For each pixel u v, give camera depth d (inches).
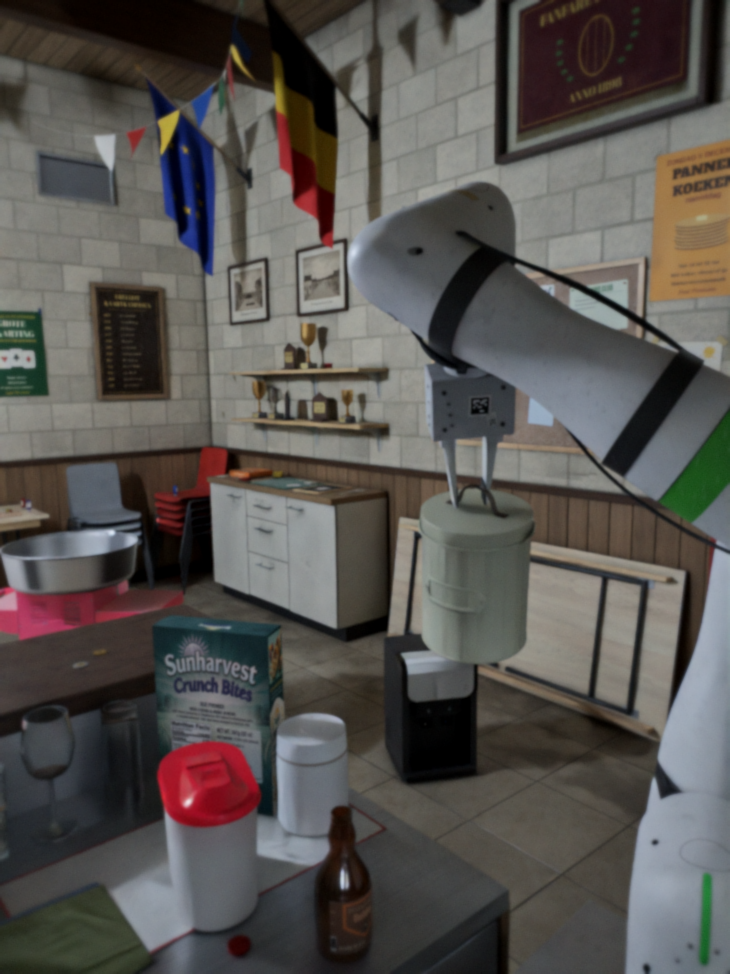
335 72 182.48
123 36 161.24
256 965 34.77
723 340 118.47
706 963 26.02
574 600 142.27
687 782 32.98
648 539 131.82
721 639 32.17
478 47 149.10
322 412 194.07
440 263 27.13
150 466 235.83
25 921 37.05
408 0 161.97
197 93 225.61
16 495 210.82
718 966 25.90
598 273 133.56
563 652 143.66
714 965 25.94
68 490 214.22
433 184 162.10
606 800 111.15
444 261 27.12
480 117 150.48
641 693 131.28
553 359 26.12
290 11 176.28
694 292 121.18
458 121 154.91
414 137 164.84
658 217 124.45
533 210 143.20
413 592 175.23
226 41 176.69
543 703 144.59
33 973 33.99
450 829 104.51
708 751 32.32
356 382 188.88
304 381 205.80
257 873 41.20
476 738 118.15
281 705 47.12
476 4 146.67
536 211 142.70
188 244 206.05
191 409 243.30
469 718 117.81
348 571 177.64
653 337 127.52
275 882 40.44
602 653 137.35
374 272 28.19
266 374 217.55
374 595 183.92
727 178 115.46
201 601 215.09
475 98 150.90
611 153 129.79
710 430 23.90
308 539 182.26
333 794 44.38
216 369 241.95
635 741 129.03
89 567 111.19
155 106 194.37
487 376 35.48
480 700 146.32
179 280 236.01
